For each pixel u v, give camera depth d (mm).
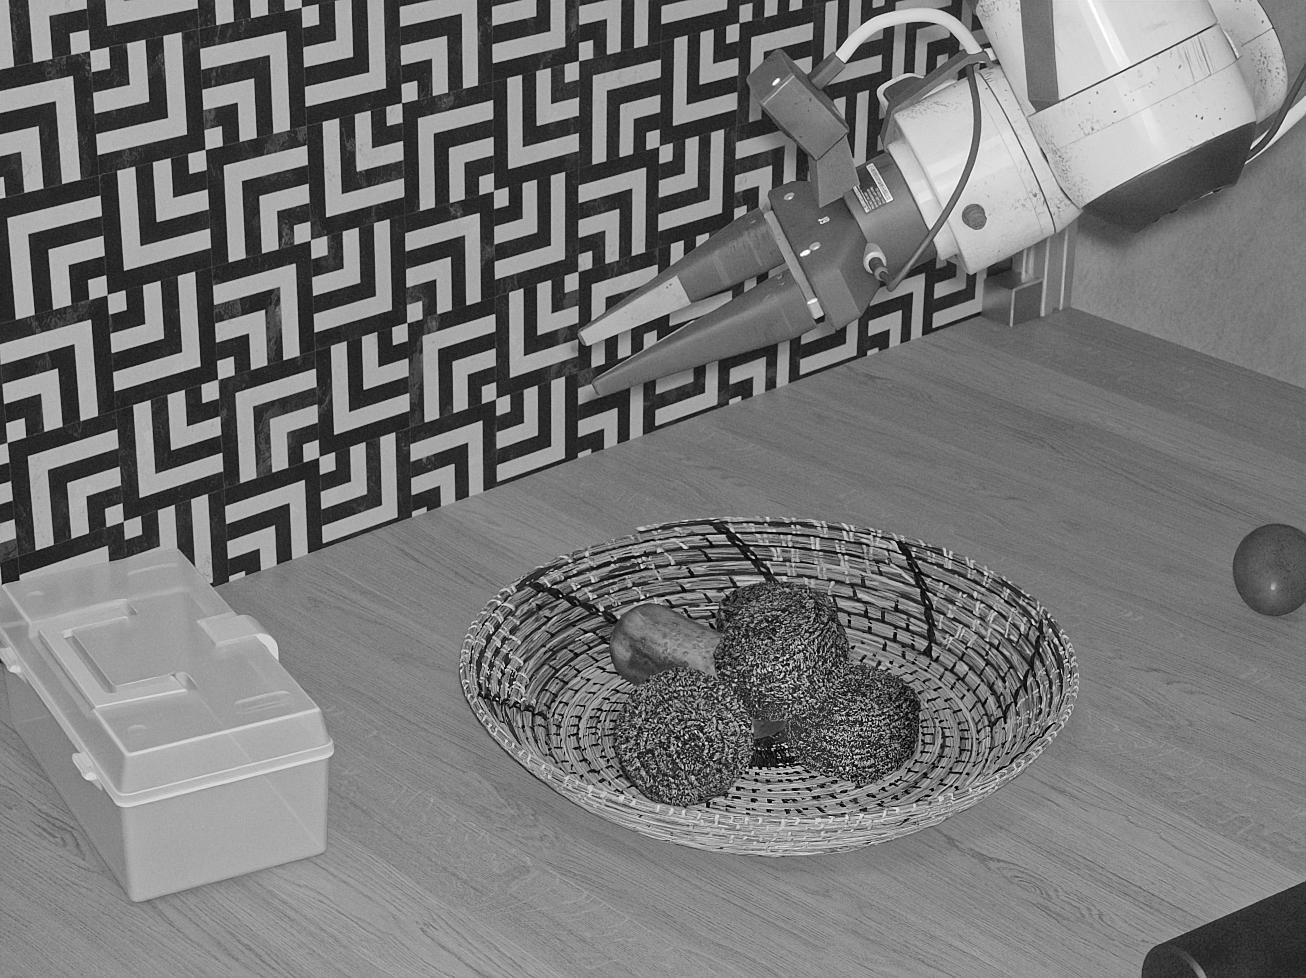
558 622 1850
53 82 1746
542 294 2093
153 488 1900
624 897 1610
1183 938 1484
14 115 1734
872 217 1347
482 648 1779
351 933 1573
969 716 1792
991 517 2086
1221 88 1241
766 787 1707
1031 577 1995
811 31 2204
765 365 2292
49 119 1752
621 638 1805
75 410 1836
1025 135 1326
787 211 1388
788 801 1694
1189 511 2100
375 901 1603
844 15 2224
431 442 2063
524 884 1621
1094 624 1930
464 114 1985
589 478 2141
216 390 1911
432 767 1742
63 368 1819
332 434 1995
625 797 1592
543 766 1623
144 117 1800
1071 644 1767
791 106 1322
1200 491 2133
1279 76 1327
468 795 1711
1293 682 1857
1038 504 2108
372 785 1721
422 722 1793
